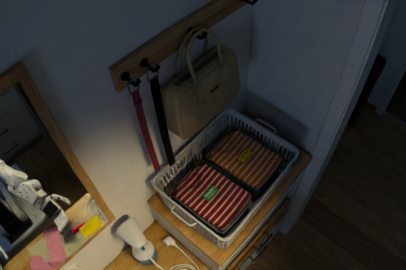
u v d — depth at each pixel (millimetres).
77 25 680
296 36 1139
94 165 985
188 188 1279
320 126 1343
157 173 1317
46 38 636
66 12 640
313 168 1533
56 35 652
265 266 2113
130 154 1103
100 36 746
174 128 1093
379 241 2161
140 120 963
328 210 2332
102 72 814
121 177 1134
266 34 1234
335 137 1341
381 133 2722
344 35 995
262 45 1287
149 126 1102
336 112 1212
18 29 574
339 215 2303
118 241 1373
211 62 1051
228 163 1333
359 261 2088
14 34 573
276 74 1337
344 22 964
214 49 1086
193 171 1327
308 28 1079
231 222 1188
